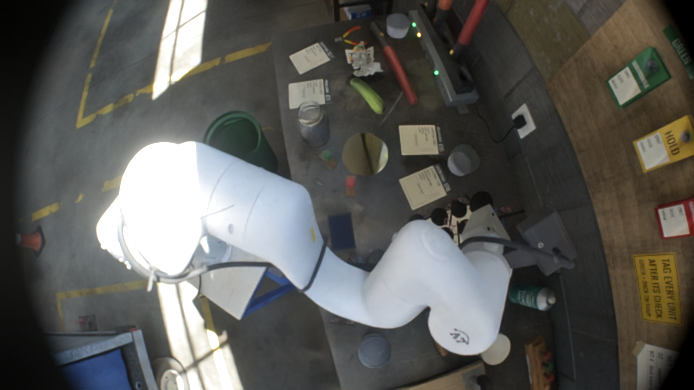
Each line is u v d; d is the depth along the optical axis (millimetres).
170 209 200
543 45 570
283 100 906
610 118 423
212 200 223
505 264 294
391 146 878
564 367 682
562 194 651
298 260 256
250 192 232
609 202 470
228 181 230
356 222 820
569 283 662
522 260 285
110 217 234
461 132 899
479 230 344
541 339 724
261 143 1338
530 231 265
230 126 1458
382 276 269
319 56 951
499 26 713
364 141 878
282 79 926
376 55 961
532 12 559
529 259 278
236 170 240
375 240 810
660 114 303
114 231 184
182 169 220
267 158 1510
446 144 887
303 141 873
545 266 265
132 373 964
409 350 738
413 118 904
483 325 220
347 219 805
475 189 855
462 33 732
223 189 226
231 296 747
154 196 196
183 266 212
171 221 199
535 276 795
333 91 918
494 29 742
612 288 476
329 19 1950
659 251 344
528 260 279
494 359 665
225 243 766
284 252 237
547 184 709
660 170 327
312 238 287
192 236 218
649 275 368
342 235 795
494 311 230
